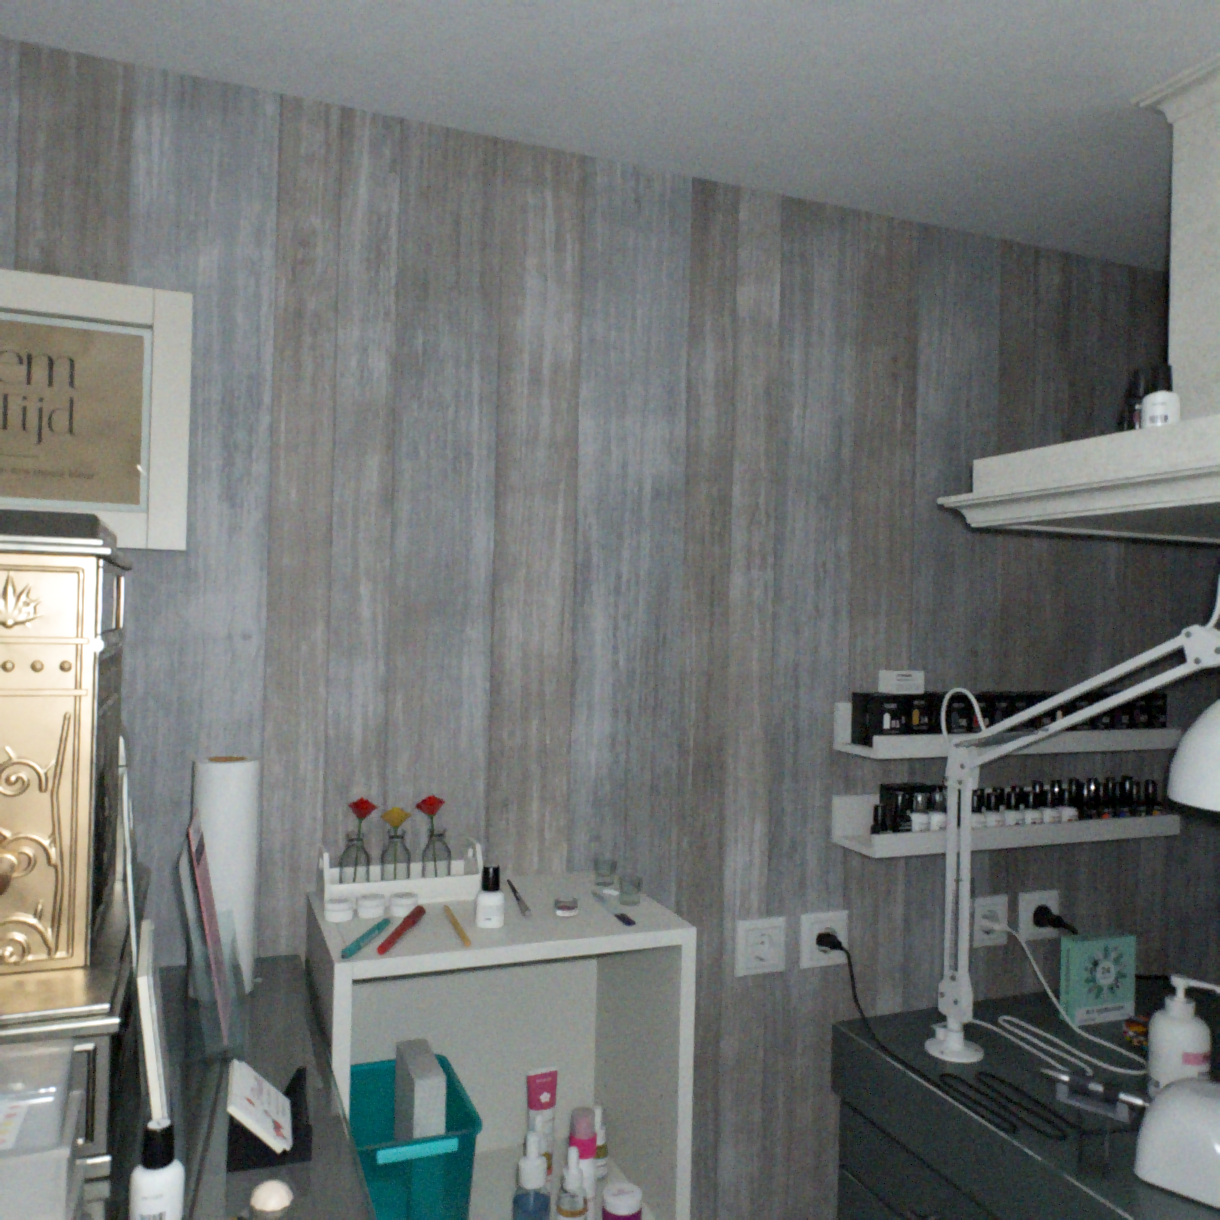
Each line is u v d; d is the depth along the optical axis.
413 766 1.326
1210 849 1.864
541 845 1.390
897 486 1.608
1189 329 1.184
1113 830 1.629
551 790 1.396
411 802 1.325
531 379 1.385
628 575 1.438
